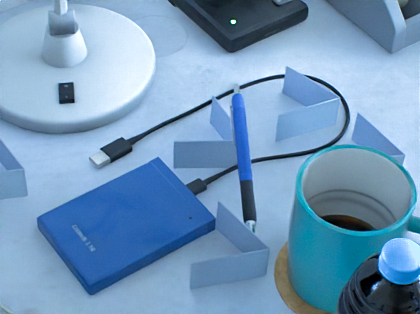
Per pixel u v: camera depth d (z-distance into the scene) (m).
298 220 0.648
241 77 0.866
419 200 0.774
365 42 0.907
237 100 0.776
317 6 0.942
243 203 0.731
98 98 0.814
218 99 0.843
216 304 0.698
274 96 0.851
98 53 0.849
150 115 0.828
